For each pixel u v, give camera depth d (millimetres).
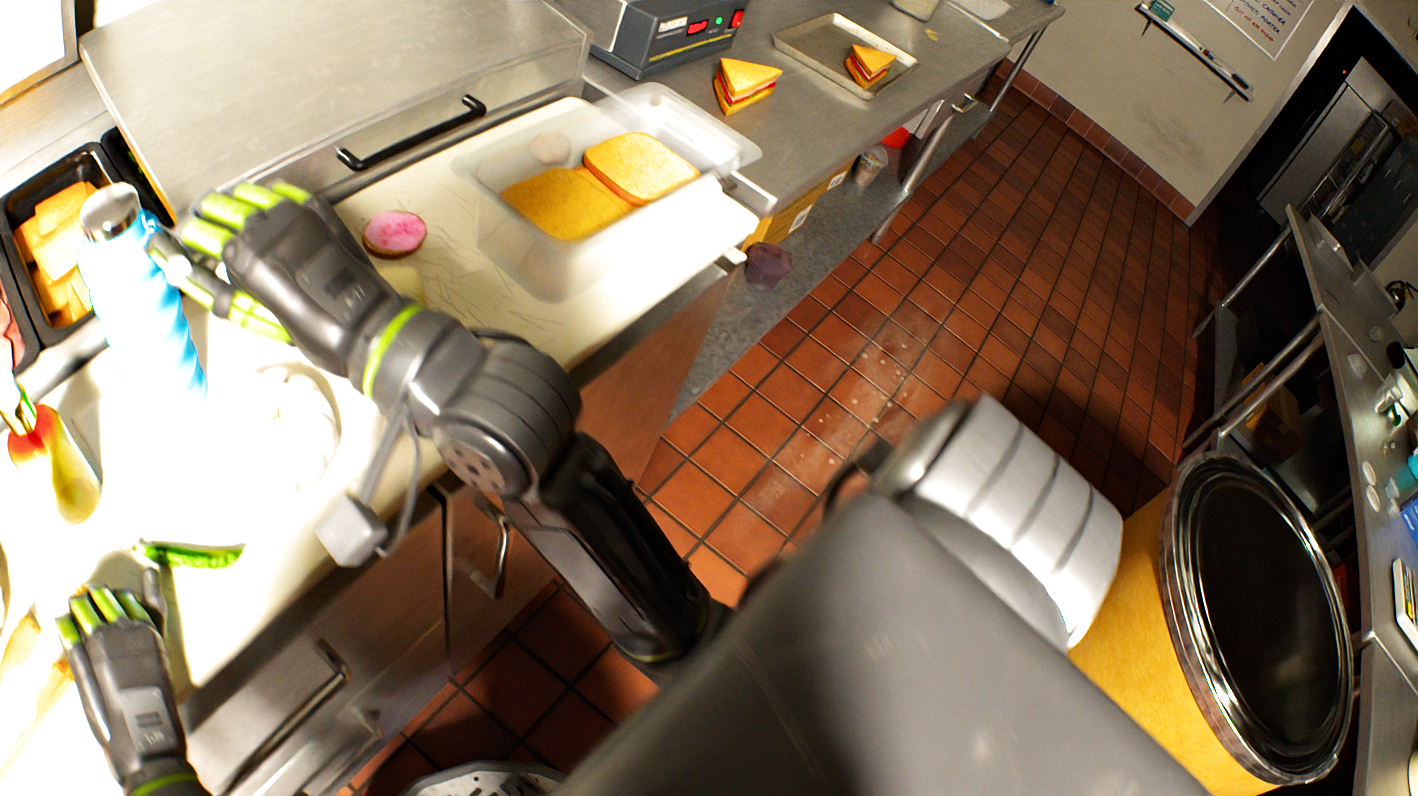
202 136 576
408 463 575
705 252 836
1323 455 2574
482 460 352
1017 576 213
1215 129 3637
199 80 601
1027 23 2228
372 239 686
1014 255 2907
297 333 342
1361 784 711
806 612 160
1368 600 984
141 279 388
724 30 1149
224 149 583
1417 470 1415
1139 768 158
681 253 822
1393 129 3505
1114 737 162
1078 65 3997
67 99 594
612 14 998
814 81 1254
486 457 351
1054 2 2835
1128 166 4177
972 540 220
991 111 3332
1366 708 817
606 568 417
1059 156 3848
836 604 163
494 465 353
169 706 347
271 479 477
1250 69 3248
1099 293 3002
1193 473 955
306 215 350
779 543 1742
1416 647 934
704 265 837
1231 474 985
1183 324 3188
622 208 762
